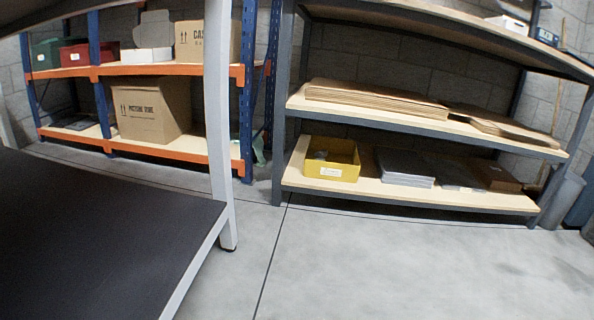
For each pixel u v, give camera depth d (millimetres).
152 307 342
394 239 924
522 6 1014
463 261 817
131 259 424
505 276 733
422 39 1175
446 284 718
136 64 961
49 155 1111
